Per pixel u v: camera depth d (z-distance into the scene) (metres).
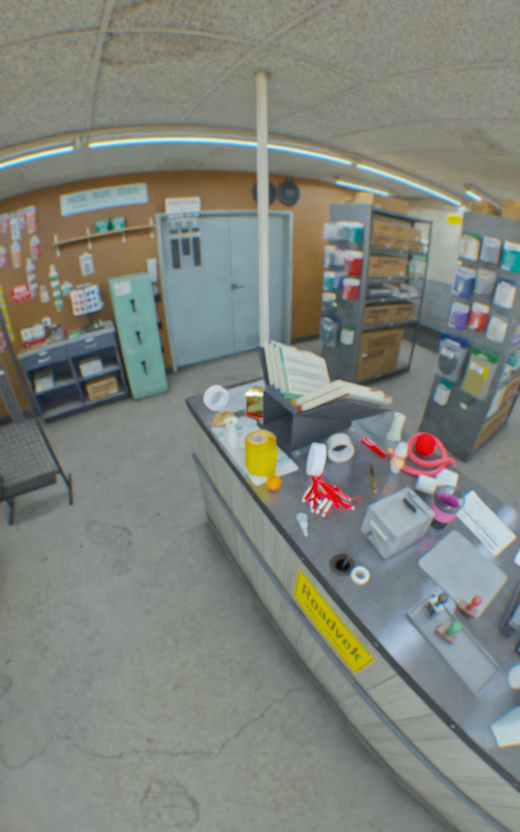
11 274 2.403
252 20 0.435
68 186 2.266
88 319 3.078
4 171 1.282
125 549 1.849
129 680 1.134
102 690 1.055
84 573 1.656
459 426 2.470
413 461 1.106
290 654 1.312
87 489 2.293
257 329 4.600
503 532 0.783
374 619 0.626
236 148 2.135
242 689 1.152
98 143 1.318
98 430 2.996
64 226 2.484
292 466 1.101
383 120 1.279
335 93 1.012
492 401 2.136
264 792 0.679
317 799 0.631
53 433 2.948
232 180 3.138
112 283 2.703
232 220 3.539
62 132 1.082
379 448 1.179
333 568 0.758
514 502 2.032
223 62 0.725
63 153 1.425
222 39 0.549
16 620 1.270
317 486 1.020
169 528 2.019
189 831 0.457
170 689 1.125
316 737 0.921
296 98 1.115
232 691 1.141
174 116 1.284
